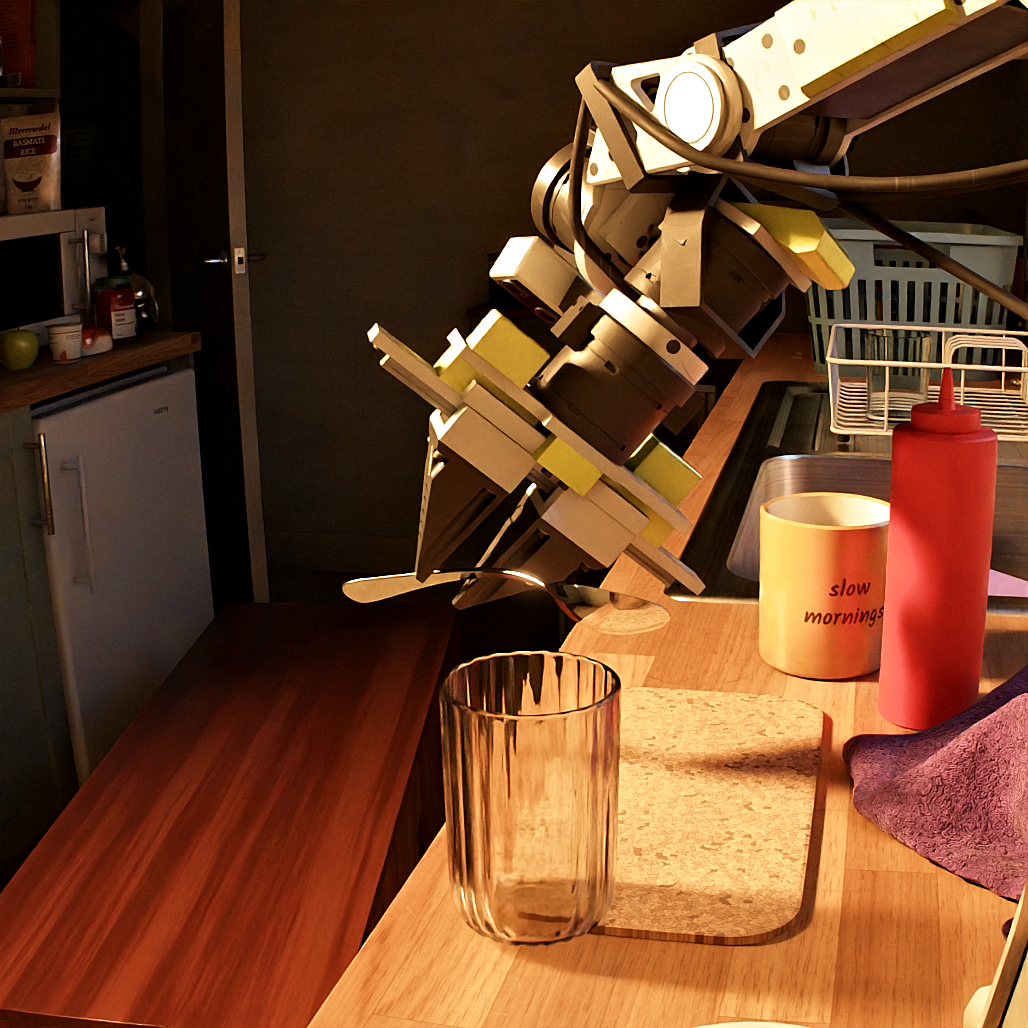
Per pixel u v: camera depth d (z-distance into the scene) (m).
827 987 0.455
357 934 1.248
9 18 2.457
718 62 0.525
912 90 0.507
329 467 4.017
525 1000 0.459
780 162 0.551
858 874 0.534
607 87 0.573
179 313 3.634
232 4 2.861
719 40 0.528
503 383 0.593
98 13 4.616
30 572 2.086
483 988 0.467
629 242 0.627
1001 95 3.227
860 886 0.524
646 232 0.629
